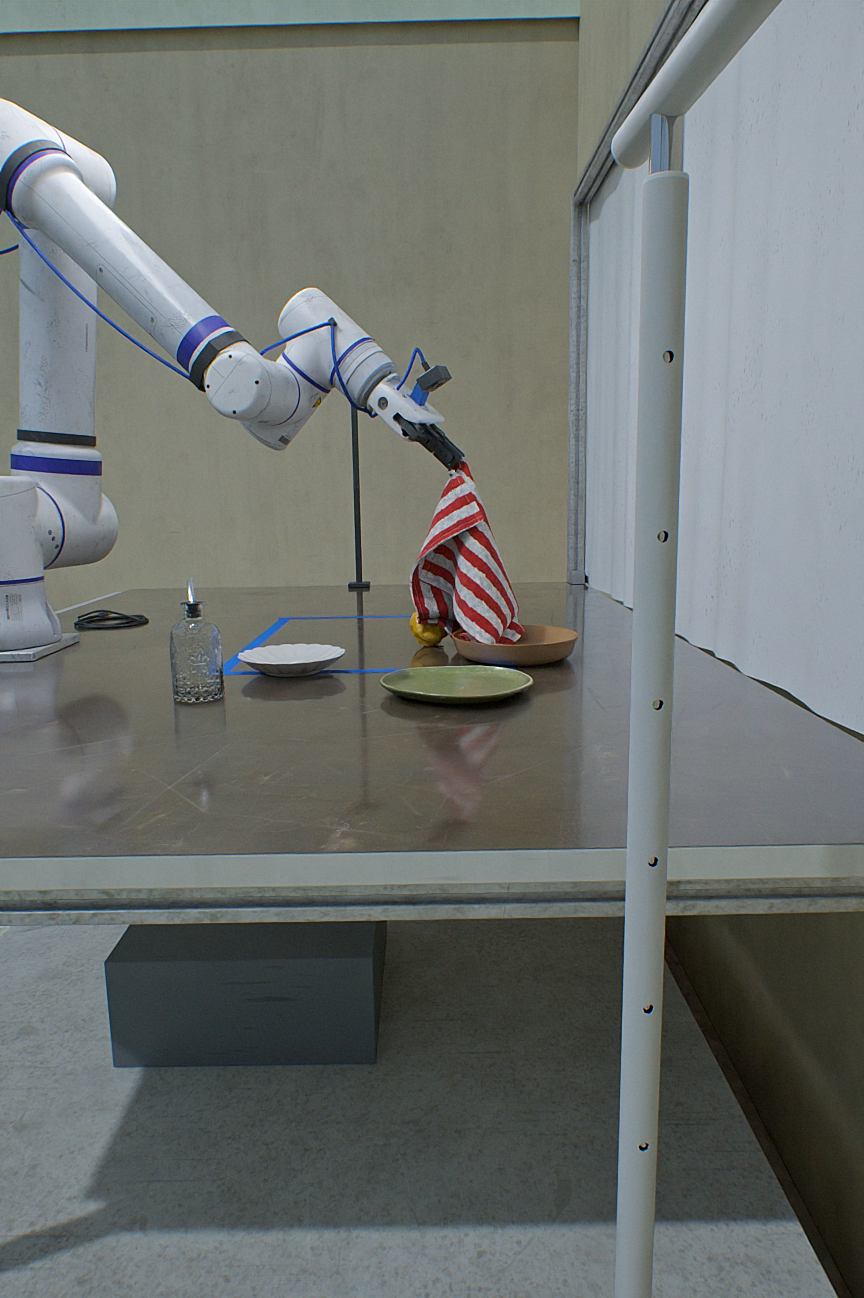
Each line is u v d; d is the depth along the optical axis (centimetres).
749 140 119.1
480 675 120.7
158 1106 116.1
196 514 338.9
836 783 77.2
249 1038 123.4
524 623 173.5
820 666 100.0
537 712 103.7
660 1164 104.7
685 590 153.3
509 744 90.8
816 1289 87.8
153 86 312.6
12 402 332.5
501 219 318.8
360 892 65.8
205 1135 110.7
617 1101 115.7
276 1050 123.7
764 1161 104.8
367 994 122.2
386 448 333.6
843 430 93.5
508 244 320.3
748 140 119.3
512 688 112.4
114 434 334.0
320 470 335.3
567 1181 102.4
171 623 181.5
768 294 113.3
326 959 121.3
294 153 315.9
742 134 120.9
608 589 221.1
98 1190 102.1
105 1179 103.7
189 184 318.2
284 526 339.2
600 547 226.4
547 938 158.3
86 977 147.8
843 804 72.1
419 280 322.9
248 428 145.4
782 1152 134.8
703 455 140.5
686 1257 91.8
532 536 338.6
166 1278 90.4
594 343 230.3
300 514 338.3
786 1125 133.1
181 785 79.6
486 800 74.5
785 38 106.8
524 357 327.1
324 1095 117.8
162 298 130.7
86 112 314.4
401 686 114.7
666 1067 122.3
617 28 243.5
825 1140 119.4
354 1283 89.5
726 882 65.8
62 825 70.3
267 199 318.7
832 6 95.1
